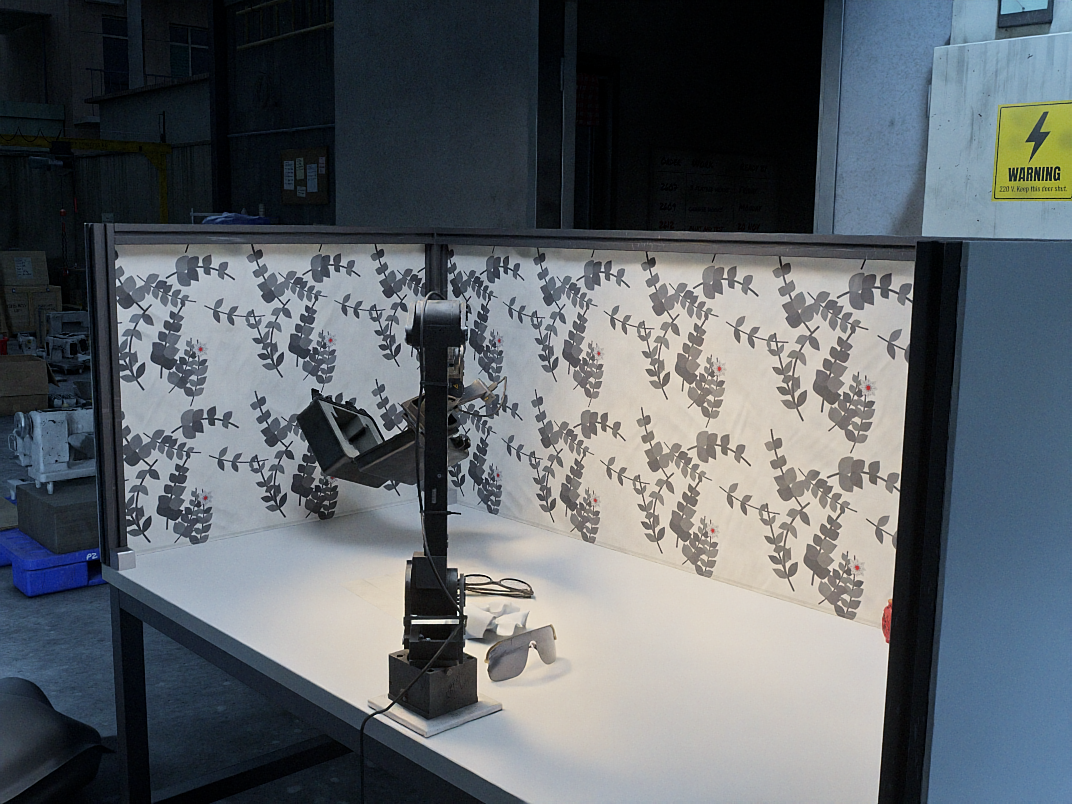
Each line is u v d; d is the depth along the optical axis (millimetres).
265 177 11981
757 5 5242
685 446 2211
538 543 2422
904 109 2307
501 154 3285
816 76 5608
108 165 15266
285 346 2465
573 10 3166
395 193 3709
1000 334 930
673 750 1470
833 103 2425
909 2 2276
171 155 13712
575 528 2462
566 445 2458
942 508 910
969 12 2070
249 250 2376
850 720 1566
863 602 1951
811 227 5738
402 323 2675
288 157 11548
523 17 3158
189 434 2334
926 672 935
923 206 2296
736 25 5163
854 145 2403
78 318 12701
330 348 2545
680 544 2245
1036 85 1933
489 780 1384
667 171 4957
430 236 2661
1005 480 972
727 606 2035
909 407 923
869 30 2350
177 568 2207
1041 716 1100
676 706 1606
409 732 1511
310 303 2495
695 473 2199
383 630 1889
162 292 2256
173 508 2330
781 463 2049
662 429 2251
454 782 1436
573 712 1581
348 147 3898
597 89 4617
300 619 1935
